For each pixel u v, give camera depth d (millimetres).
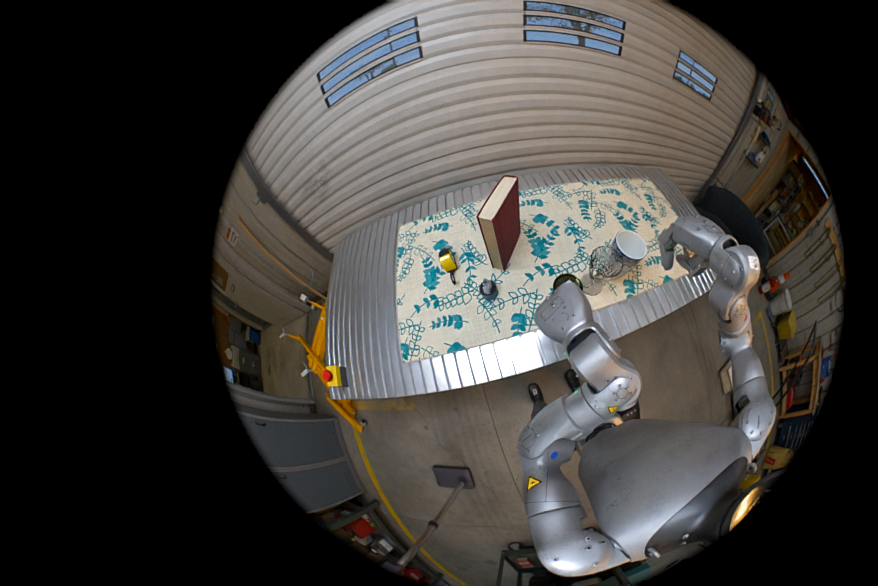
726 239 160
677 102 515
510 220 474
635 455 167
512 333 506
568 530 82
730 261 149
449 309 529
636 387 192
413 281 562
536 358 482
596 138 779
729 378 938
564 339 252
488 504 738
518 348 492
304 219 553
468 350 499
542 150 803
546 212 665
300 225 556
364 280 572
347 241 641
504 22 203
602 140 793
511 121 637
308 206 514
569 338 235
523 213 662
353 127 373
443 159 710
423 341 492
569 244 612
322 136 302
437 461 866
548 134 733
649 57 308
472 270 576
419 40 182
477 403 1053
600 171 792
